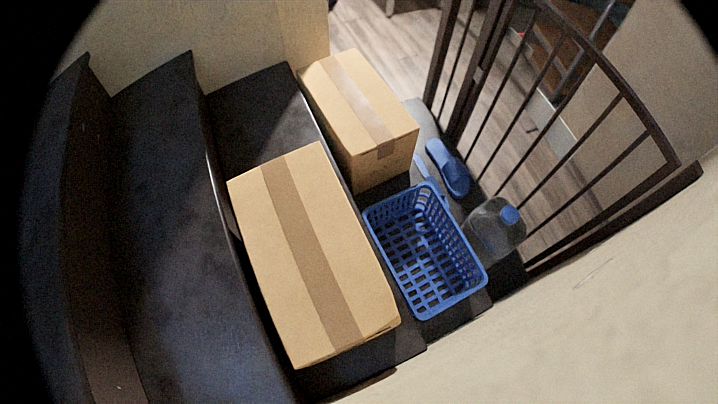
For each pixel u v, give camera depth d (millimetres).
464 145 1515
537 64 1682
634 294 177
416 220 971
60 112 378
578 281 401
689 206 287
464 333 633
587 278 372
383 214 909
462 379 256
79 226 402
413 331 690
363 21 1763
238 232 727
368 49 1678
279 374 470
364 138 800
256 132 810
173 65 648
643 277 196
